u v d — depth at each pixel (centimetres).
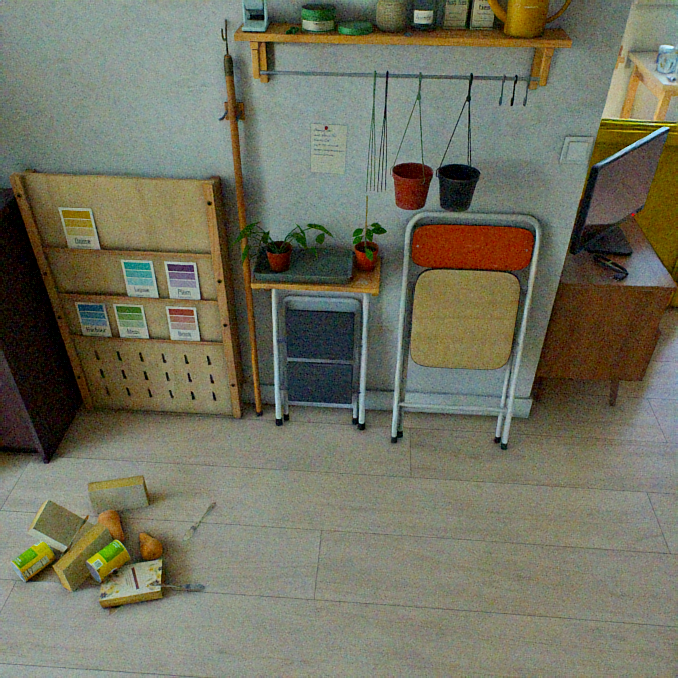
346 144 191.5
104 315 226.4
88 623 186.9
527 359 236.5
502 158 190.7
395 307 226.5
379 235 209.4
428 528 212.7
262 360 246.1
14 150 200.5
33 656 179.5
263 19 169.5
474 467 233.3
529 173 193.0
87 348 237.1
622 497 223.2
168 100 187.4
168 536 209.9
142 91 186.3
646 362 239.3
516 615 189.3
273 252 203.3
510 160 190.9
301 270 206.1
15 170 204.7
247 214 208.2
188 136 193.6
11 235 203.3
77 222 204.1
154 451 238.7
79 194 198.4
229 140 193.4
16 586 196.0
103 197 198.4
